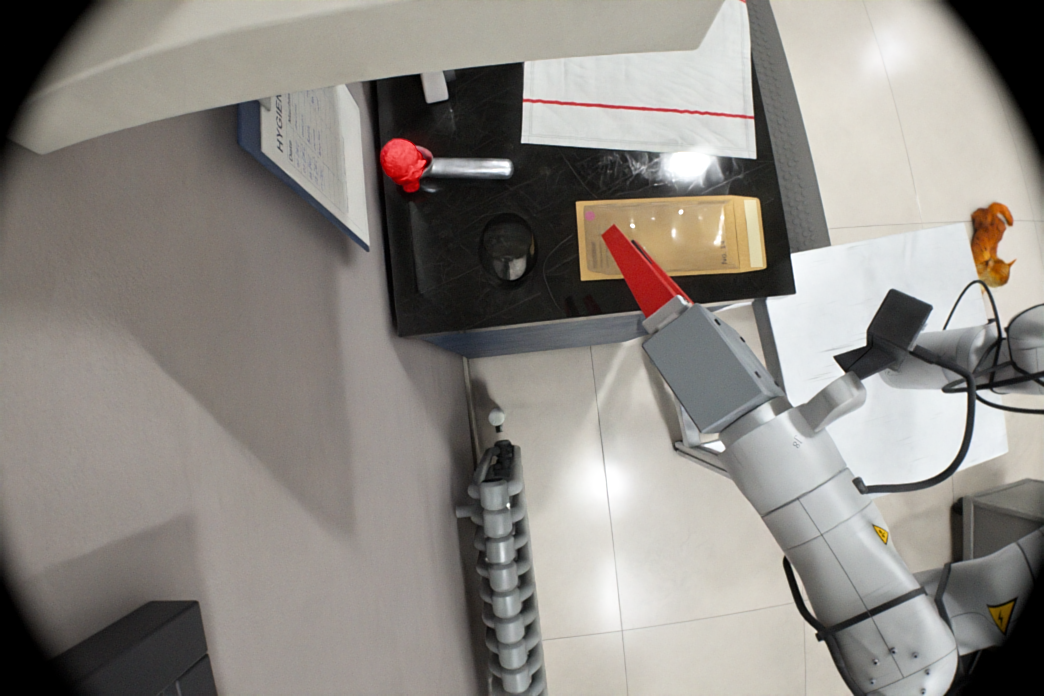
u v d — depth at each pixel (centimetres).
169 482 19.8
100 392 16.5
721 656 146.4
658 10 12.0
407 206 60.3
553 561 147.6
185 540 20.2
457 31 12.2
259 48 11.6
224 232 26.2
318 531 34.3
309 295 37.6
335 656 33.7
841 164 152.1
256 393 28.2
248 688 22.7
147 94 12.4
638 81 60.8
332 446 38.9
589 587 147.3
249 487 26.1
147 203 19.9
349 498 41.2
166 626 15.2
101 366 16.7
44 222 14.3
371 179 60.2
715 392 31.9
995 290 150.7
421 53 12.9
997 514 125.8
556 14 11.9
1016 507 118.8
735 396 31.2
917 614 24.7
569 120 60.6
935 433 77.5
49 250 14.5
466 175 58.7
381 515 49.5
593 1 11.5
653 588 147.3
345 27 11.4
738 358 31.3
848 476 30.4
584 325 81.5
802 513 30.0
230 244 26.8
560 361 149.7
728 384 31.5
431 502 75.3
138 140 19.3
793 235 150.5
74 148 15.6
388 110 60.8
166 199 21.2
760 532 147.9
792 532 30.5
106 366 16.9
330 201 37.8
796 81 153.1
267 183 32.0
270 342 30.6
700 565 147.5
